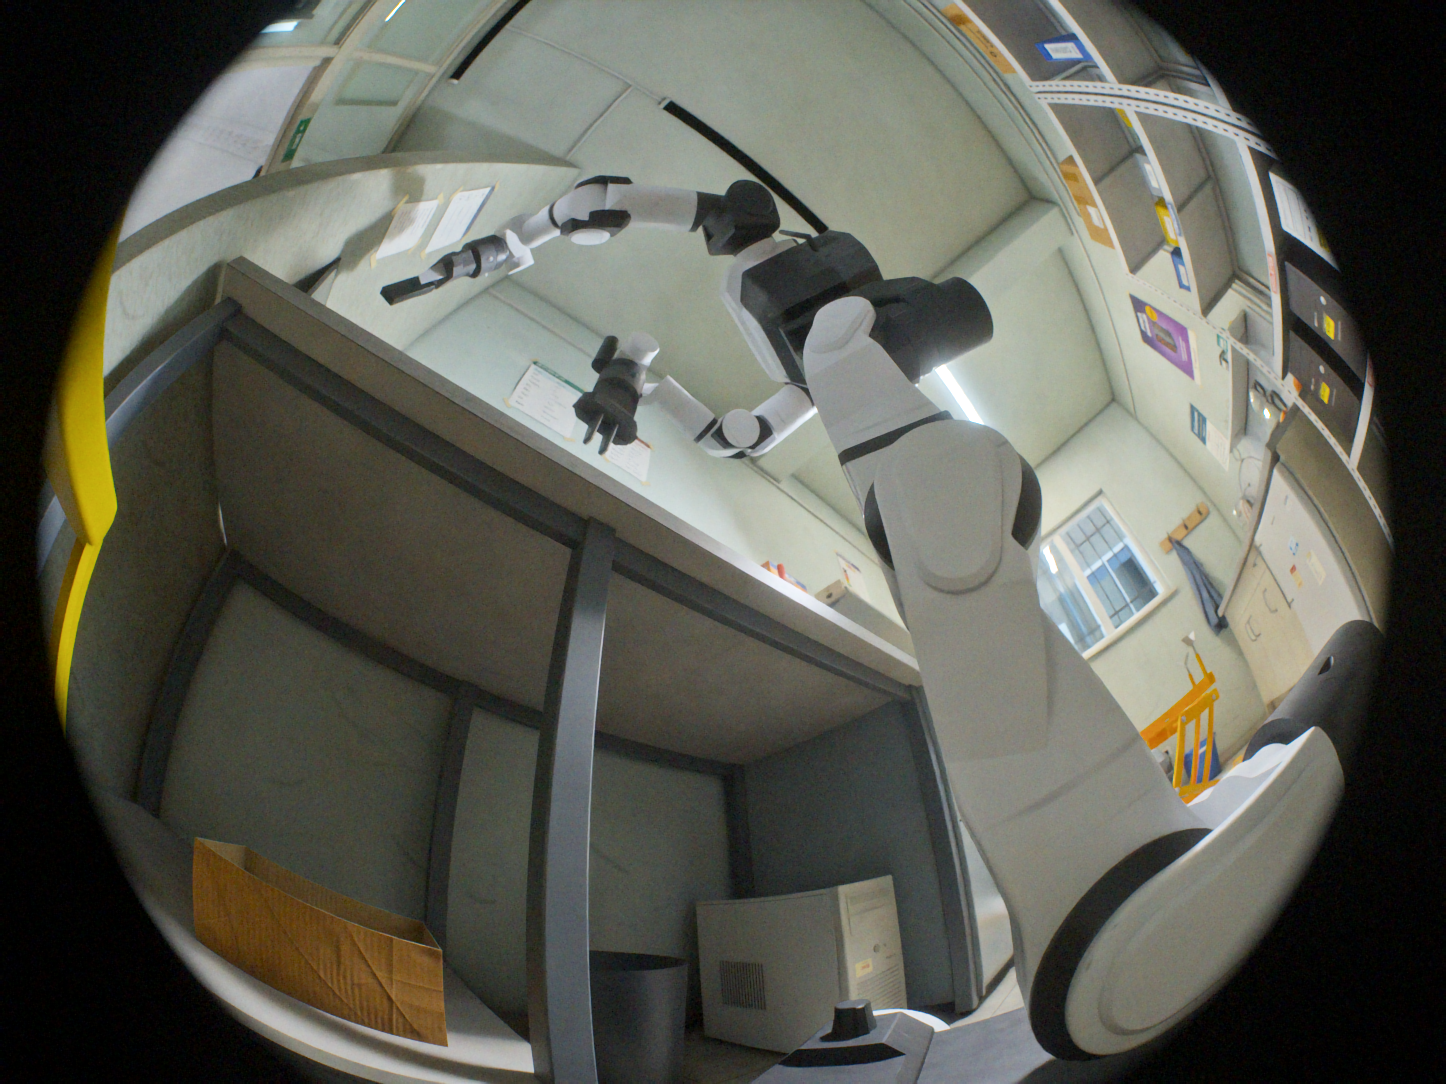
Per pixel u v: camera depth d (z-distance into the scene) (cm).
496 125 144.8
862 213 199.6
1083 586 262.3
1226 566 153.4
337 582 61.2
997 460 25.8
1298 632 50.1
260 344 28.1
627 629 71.8
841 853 86.6
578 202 63.1
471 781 77.5
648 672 81.9
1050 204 159.1
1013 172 163.5
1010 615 21.0
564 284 223.5
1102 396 276.1
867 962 49.3
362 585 62.0
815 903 60.1
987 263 191.1
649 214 65.9
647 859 92.9
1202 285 64.6
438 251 99.7
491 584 62.9
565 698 37.7
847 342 48.2
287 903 13.1
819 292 63.0
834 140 167.9
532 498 50.5
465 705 80.7
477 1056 12.8
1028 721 19.0
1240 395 88.5
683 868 97.1
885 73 131.0
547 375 186.7
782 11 104.9
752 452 91.6
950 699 21.8
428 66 91.3
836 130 163.2
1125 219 87.3
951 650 22.4
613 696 88.6
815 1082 14.0
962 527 24.3
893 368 44.0
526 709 91.7
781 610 70.3
